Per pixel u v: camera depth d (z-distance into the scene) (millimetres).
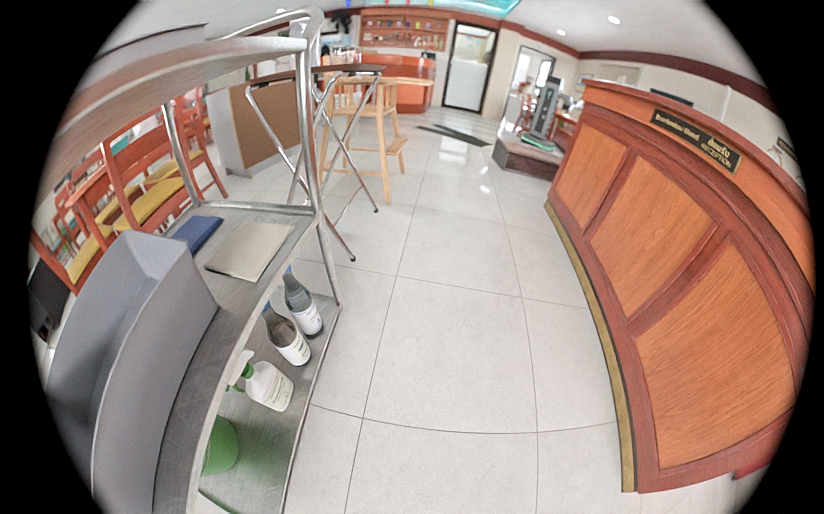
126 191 597
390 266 1052
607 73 2383
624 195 802
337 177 1591
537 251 1286
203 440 153
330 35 3156
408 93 3324
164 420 142
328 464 508
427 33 3498
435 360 785
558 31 2378
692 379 345
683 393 363
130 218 377
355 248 1102
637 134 642
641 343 629
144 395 117
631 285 743
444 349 817
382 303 915
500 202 1623
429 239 1214
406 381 723
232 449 339
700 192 367
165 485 85
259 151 1473
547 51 3299
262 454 383
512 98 3949
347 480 486
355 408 639
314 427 575
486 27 3186
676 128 393
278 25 2907
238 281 326
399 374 736
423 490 495
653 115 495
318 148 2025
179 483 101
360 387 687
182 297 201
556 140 4068
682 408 344
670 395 416
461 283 1038
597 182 1014
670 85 1123
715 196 300
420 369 757
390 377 725
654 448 381
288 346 465
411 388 709
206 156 982
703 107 730
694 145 330
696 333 376
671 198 516
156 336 153
